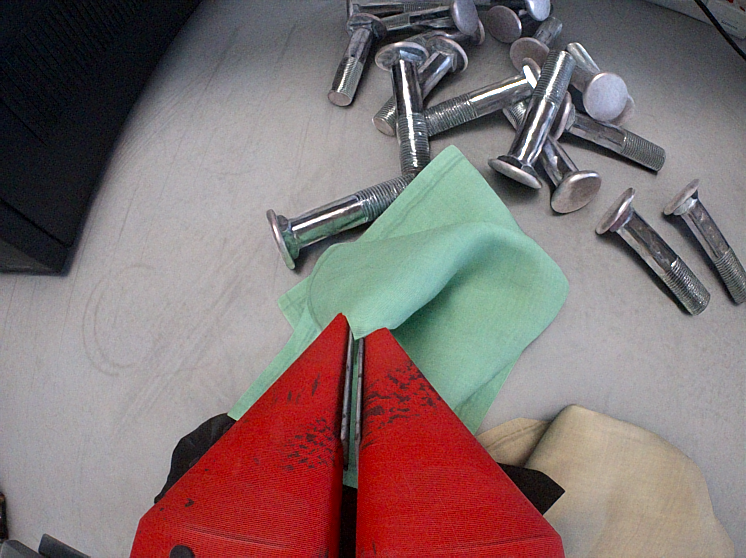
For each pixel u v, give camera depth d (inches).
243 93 9.60
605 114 6.74
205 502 2.13
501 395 6.00
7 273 8.75
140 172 9.07
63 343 7.41
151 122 9.86
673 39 9.16
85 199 8.58
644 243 5.93
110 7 7.66
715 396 5.19
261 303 7.15
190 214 8.20
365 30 8.82
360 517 2.34
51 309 7.86
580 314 6.31
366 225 7.49
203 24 11.96
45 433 6.54
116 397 6.74
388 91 8.86
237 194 8.21
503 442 5.58
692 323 5.84
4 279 8.68
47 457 6.29
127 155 9.47
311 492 2.37
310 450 2.67
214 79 10.14
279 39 10.49
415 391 3.26
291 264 6.71
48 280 8.25
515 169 6.42
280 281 7.27
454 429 2.89
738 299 5.48
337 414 3.11
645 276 6.36
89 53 7.52
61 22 6.00
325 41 10.08
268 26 10.96
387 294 4.29
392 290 4.33
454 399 5.25
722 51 8.93
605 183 7.23
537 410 5.81
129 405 6.65
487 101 7.27
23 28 4.82
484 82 8.67
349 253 6.00
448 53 8.03
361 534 2.20
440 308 6.27
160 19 10.31
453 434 2.83
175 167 8.88
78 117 7.78
